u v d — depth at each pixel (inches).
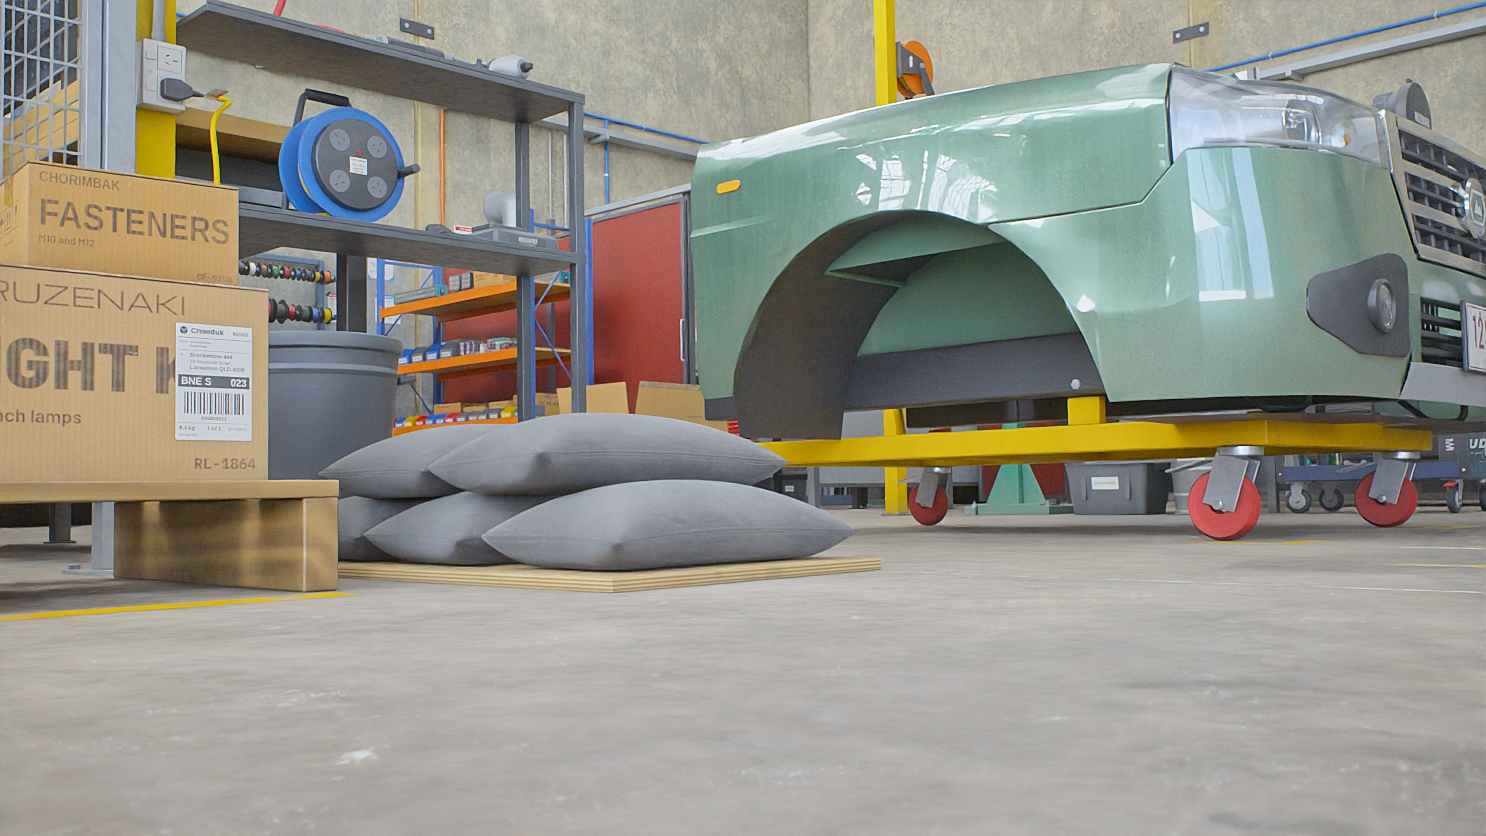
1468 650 34.90
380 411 97.97
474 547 72.32
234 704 29.25
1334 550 89.44
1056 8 455.45
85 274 64.42
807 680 31.44
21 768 22.48
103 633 46.14
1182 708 26.52
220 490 62.40
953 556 90.37
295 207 103.80
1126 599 52.84
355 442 96.00
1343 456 361.67
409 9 403.81
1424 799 18.53
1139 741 23.14
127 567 80.54
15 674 35.20
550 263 115.06
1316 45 392.15
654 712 27.17
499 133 425.18
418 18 406.31
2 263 61.75
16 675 34.99
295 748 23.88
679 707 27.75
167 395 66.71
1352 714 25.49
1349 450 136.64
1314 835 16.73
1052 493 363.34
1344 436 116.74
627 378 339.25
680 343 325.68
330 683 32.37
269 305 355.76
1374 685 29.11
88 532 228.26
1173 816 17.82
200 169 109.09
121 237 67.18
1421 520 158.26
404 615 51.29
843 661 34.88
